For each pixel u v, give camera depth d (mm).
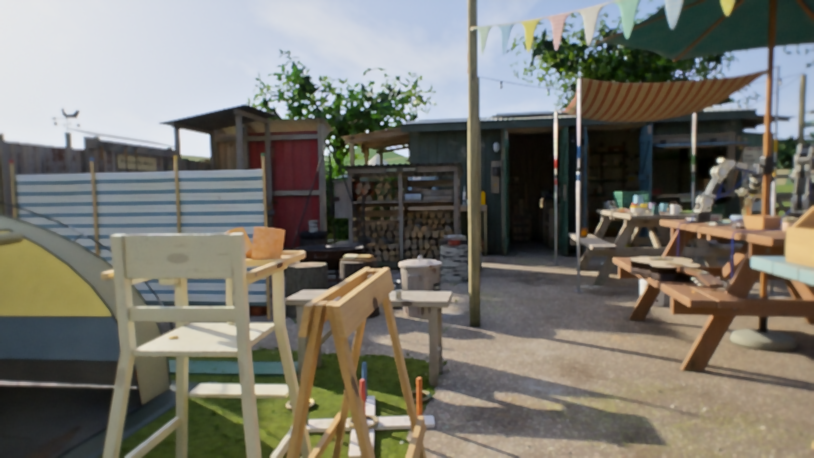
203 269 1480
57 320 2847
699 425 2304
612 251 5662
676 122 8409
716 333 2958
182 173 4489
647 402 2557
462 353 3379
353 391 1285
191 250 1480
